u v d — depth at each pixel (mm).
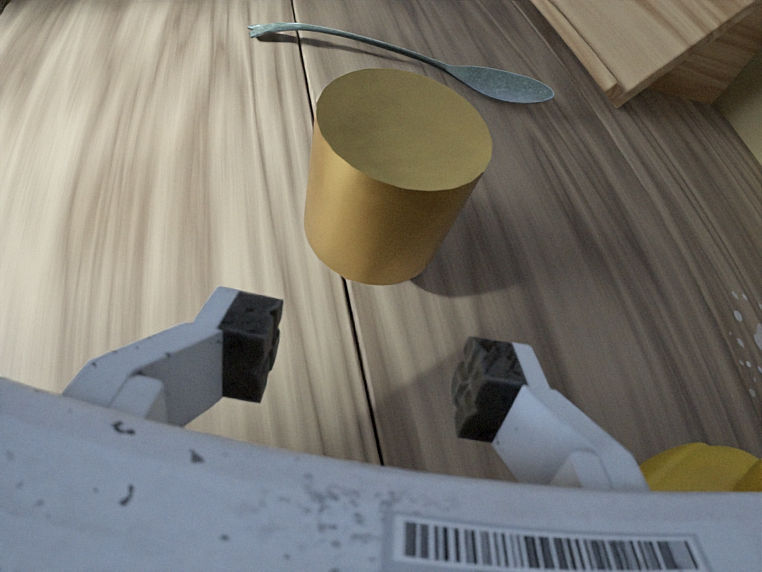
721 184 295
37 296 149
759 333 223
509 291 196
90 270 159
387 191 111
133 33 237
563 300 200
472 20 326
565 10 332
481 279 196
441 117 126
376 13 299
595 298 205
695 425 181
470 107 132
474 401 86
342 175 114
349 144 112
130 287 159
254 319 84
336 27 278
